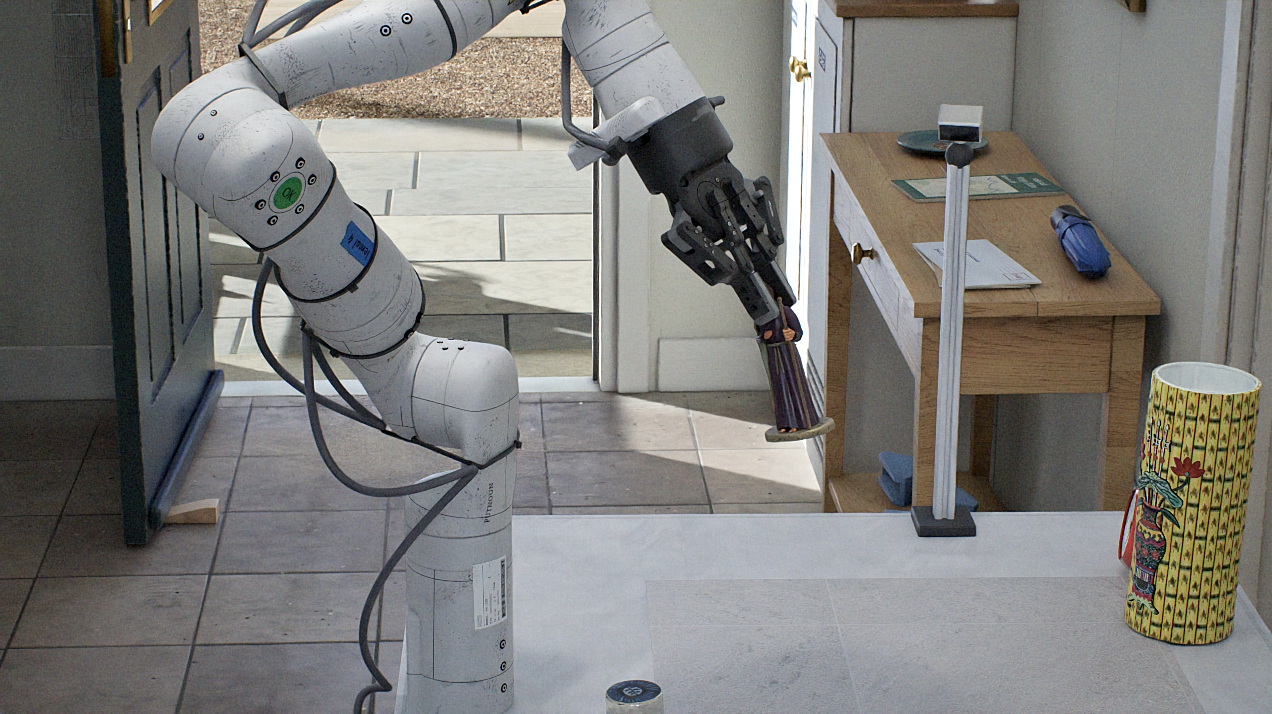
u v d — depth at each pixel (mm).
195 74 5266
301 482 5086
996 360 3516
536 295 6312
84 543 4779
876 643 2435
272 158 1820
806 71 4869
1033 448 4394
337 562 4699
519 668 2384
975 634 2456
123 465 4691
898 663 2393
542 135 7934
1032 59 4360
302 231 1888
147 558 4711
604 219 5501
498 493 2229
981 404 4522
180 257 5105
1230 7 3156
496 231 6870
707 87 5427
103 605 4507
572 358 5838
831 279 4434
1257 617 2503
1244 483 2406
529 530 2708
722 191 1997
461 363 2192
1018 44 4471
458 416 2185
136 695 4165
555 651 2420
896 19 4462
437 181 7379
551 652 2418
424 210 7072
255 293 2075
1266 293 3199
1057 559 2640
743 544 2674
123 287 4590
